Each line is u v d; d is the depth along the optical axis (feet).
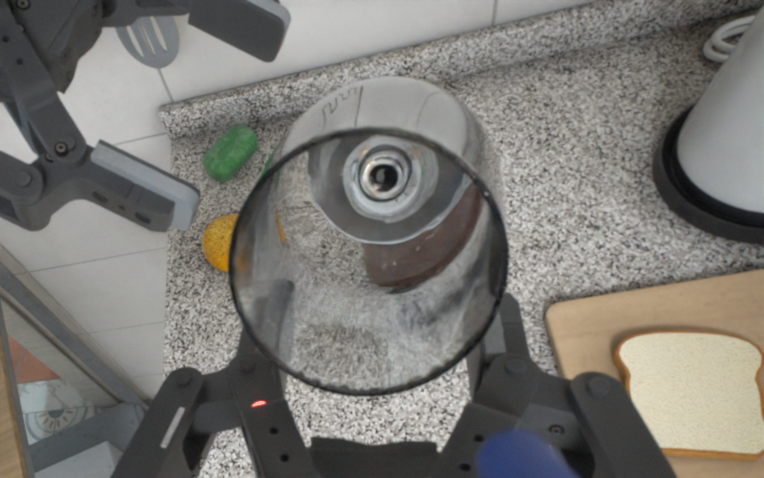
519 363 0.538
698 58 2.295
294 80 2.591
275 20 0.746
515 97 2.449
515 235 2.212
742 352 1.768
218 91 2.701
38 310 3.915
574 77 2.411
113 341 4.765
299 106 2.699
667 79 2.295
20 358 6.424
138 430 0.567
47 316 3.991
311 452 0.521
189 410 0.575
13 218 0.708
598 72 2.390
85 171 0.681
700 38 2.326
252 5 0.743
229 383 0.612
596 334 1.943
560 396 0.532
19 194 0.648
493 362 0.550
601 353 1.916
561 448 0.549
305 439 2.122
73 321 4.490
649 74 2.325
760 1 2.276
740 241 1.978
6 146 2.984
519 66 2.504
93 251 3.735
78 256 3.780
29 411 6.120
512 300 0.623
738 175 1.854
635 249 2.071
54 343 4.780
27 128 0.711
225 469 2.158
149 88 2.686
